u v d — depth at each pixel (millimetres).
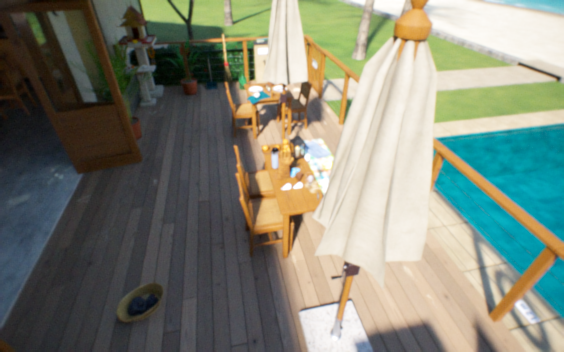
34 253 3260
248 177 3642
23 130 5466
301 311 2685
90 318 2689
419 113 1199
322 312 2677
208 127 5589
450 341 2553
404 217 1508
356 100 1318
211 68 7431
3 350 1634
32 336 2562
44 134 5352
